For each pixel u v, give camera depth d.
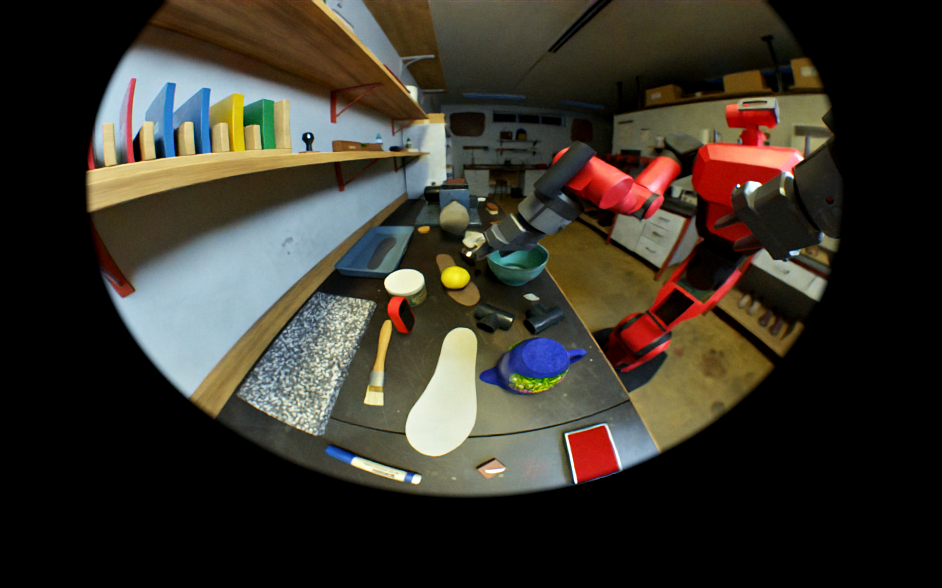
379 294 0.383
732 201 0.086
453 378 0.170
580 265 1.541
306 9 0.110
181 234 0.091
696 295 0.674
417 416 0.092
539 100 3.481
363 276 0.441
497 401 0.126
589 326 0.818
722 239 0.192
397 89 0.557
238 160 0.099
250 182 0.246
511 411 0.104
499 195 4.550
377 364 0.182
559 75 2.100
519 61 1.813
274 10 0.083
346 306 0.307
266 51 0.167
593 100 3.008
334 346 0.195
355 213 0.689
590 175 0.211
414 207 1.134
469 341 0.254
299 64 0.261
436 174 1.371
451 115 4.122
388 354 0.215
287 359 0.130
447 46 1.496
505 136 4.159
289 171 0.359
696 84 1.148
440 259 0.557
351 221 0.654
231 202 0.199
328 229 0.510
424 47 0.947
